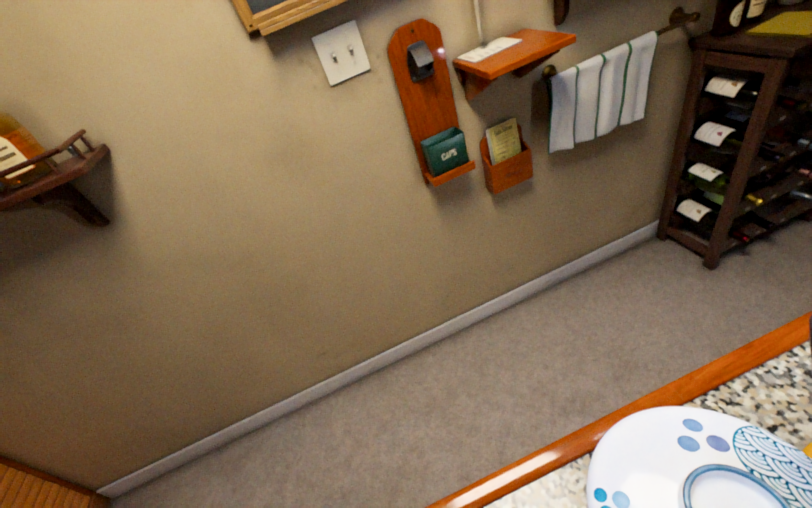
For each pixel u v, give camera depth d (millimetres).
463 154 1073
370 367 1609
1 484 1247
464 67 939
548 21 1018
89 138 847
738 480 173
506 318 1634
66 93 790
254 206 1057
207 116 895
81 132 805
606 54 1049
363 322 1459
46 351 1112
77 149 770
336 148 1035
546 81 1059
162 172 934
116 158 886
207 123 903
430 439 1351
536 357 1458
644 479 189
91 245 980
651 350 1342
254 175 1008
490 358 1515
